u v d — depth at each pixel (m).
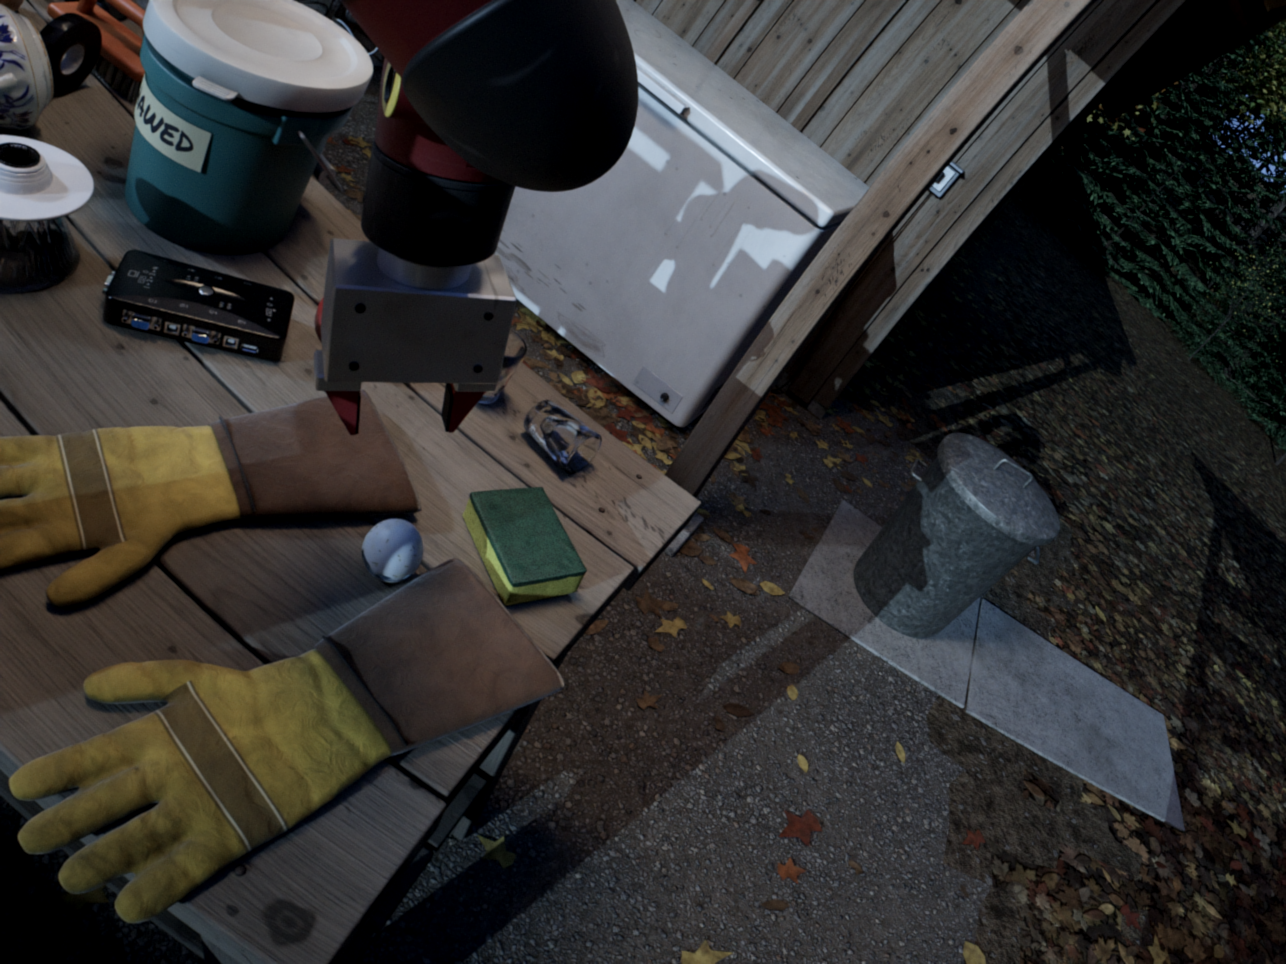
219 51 0.354
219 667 0.283
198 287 0.391
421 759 0.365
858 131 2.410
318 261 0.548
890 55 2.322
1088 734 2.420
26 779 0.165
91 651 0.229
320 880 0.267
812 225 1.858
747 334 1.977
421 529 0.480
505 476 0.587
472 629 0.439
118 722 0.224
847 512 2.437
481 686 0.418
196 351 0.388
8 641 0.191
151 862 0.197
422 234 0.306
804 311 1.554
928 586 2.067
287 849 0.263
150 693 0.241
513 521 0.527
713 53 2.254
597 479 0.678
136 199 0.379
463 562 0.473
